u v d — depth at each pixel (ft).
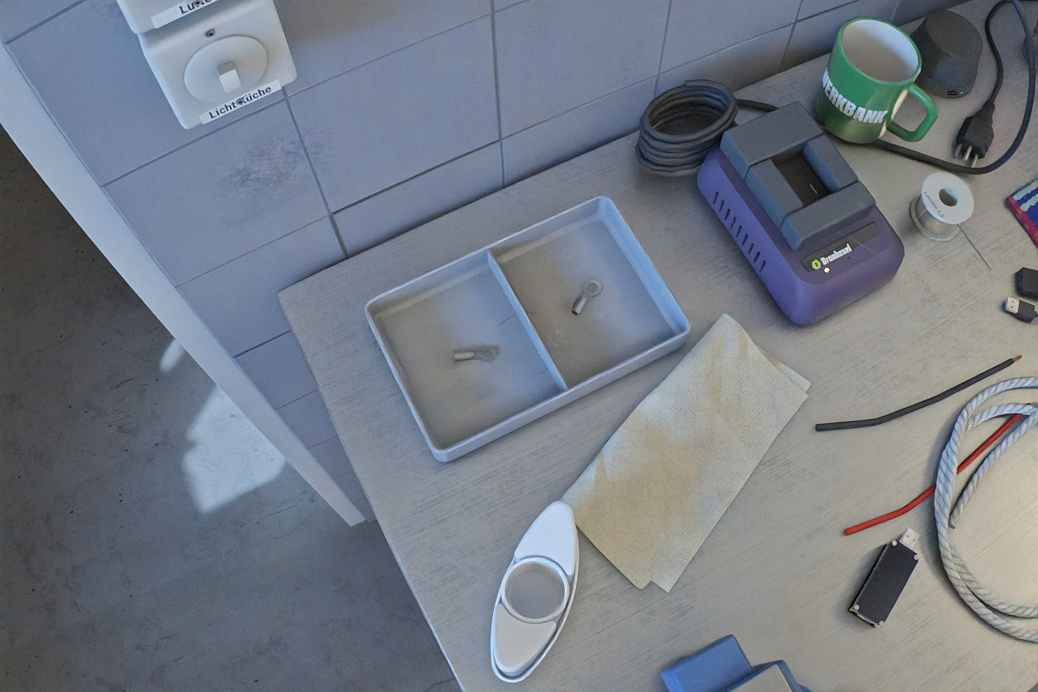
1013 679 1.980
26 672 4.667
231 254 2.293
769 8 2.471
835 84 2.466
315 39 1.795
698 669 1.780
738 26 2.484
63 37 1.446
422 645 4.766
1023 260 2.456
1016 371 2.319
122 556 4.971
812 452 2.252
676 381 2.267
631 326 2.388
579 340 2.376
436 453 2.193
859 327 2.385
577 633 2.095
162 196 1.967
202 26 1.441
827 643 2.059
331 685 4.681
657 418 2.273
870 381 2.323
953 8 2.860
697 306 2.421
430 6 1.872
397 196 2.442
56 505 5.094
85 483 5.150
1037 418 2.198
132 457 5.214
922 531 2.157
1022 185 2.561
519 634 1.864
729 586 2.127
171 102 1.555
